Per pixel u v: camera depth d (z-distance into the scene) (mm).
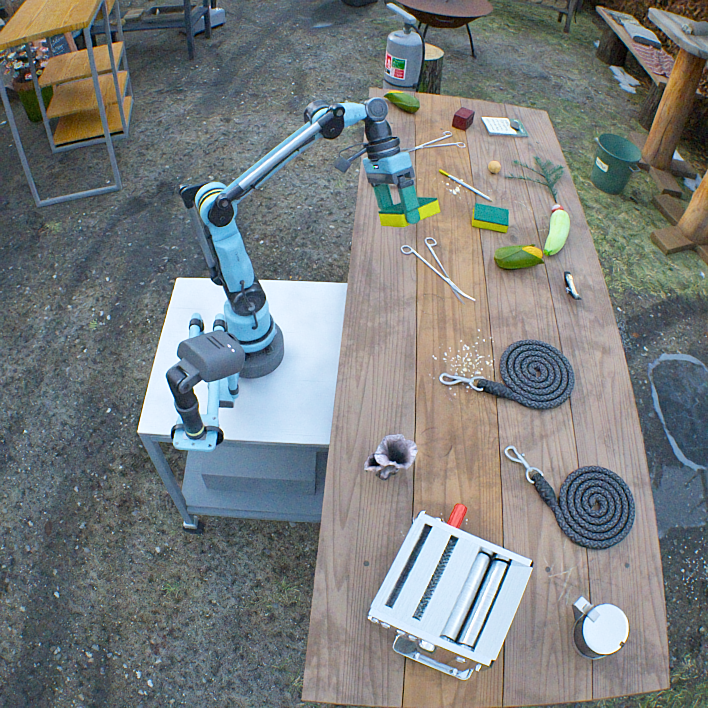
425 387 1249
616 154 3039
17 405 2028
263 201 2806
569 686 854
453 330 1350
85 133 3115
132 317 2323
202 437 829
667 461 1988
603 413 1220
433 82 3357
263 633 1592
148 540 1751
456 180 1708
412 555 871
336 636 919
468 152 1836
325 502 1079
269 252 2582
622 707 1421
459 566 844
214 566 1716
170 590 1654
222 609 1630
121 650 1513
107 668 1470
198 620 1602
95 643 1515
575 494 1084
